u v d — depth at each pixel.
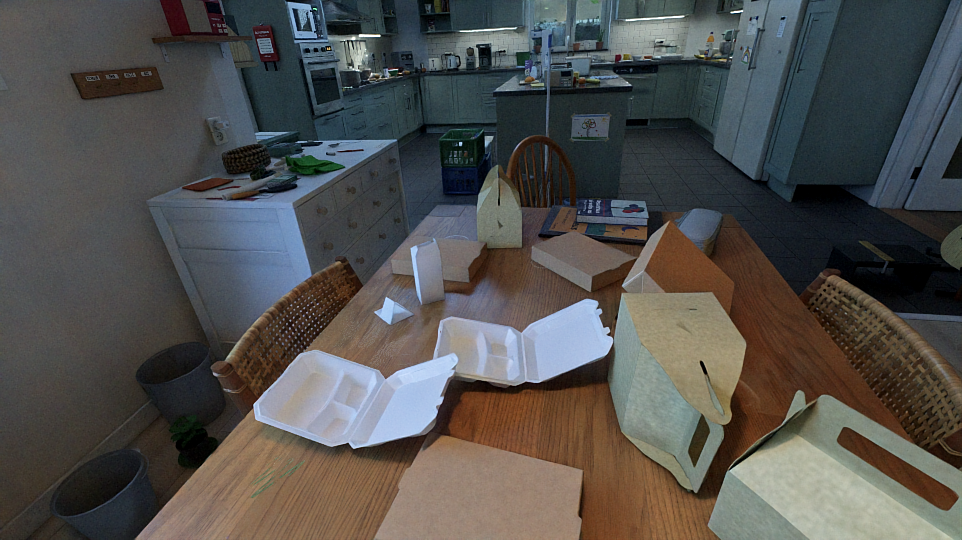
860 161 3.140
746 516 0.435
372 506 0.534
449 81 6.416
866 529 0.363
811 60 3.049
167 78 1.698
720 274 0.844
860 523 0.367
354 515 0.525
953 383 0.614
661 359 0.493
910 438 0.577
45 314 1.326
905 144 2.944
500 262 1.104
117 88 1.494
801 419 0.419
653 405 0.547
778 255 2.611
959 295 2.082
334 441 0.591
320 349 0.823
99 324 1.484
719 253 1.080
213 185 1.664
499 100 3.489
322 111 3.904
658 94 5.957
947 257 2.257
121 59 1.519
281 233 1.540
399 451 0.605
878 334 0.773
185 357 1.710
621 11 5.801
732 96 4.335
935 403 0.628
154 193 1.664
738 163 4.115
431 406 0.596
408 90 6.096
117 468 1.335
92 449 1.480
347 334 0.861
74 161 1.386
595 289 0.955
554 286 0.982
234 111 2.050
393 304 0.872
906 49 2.784
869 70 2.874
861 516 0.369
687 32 6.033
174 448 1.566
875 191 3.182
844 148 3.120
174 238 1.643
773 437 0.437
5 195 1.217
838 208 3.209
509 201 1.116
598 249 1.048
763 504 0.413
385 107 5.354
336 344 0.834
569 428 0.624
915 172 3.011
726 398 0.459
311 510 0.534
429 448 0.558
